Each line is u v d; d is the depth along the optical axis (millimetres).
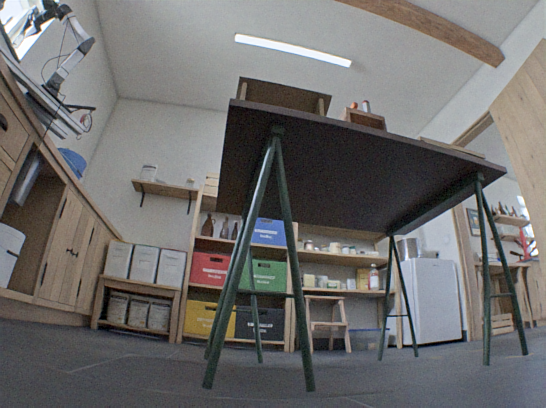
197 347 1911
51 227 1351
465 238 2780
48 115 1103
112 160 2963
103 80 2805
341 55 2729
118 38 2559
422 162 1002
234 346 2449
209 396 518
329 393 607
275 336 2241
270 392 610
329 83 3080
